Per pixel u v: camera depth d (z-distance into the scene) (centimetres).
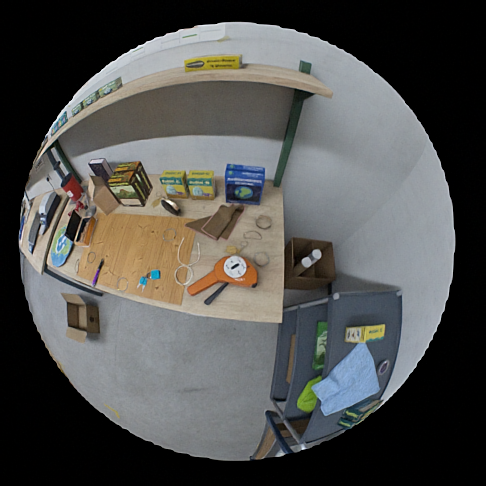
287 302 145.9
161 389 107.3
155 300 59.3
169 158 76.8
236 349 128.5
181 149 71.7
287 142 59.0
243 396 109.3
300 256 149.5
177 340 129.6
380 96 28.3
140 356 119.7
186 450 60.3
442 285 27.0
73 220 61.8
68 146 56.5
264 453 51.1
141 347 123.6
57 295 131.0
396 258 69.6
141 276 62.6
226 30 19.4
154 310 139.4
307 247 134.8
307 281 120.7
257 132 61.4
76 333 98.2
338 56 20.5
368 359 46.2
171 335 131.1
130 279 61.8
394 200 72.2
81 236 67.1
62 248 63.0
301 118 52.1
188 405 102.2
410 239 58.7
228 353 126.9
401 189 64.6
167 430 81.1
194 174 67.9
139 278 62.2
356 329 46.8
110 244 67.8
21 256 118.4
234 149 70.5
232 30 19.5
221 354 126.3
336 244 139.3
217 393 110.2
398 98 19.9
